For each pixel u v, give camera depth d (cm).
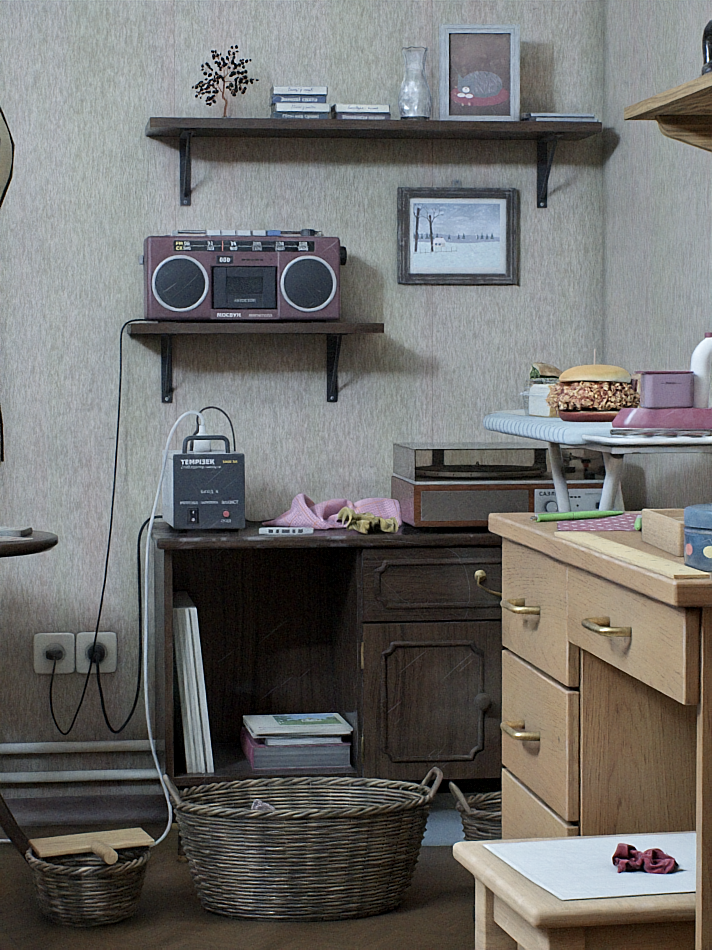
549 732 270.7
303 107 463.0
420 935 387.8
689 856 243.9
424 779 413.5
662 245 442.2
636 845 249.3
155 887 422.8
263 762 448.6
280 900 395.4
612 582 240.1
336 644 474.8
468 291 485.9
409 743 444.1
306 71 479.1
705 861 214.4
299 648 480.0
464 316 486.1
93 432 477.2
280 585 478.8
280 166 479.4
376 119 461.5
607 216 484.8
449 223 483.9
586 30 486.3
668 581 213.5
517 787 289.3
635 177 461.7
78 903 396.3
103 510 478.3
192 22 475.4
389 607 441.7
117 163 474.9
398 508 462.1
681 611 214.2
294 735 449.0
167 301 460.4
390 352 484.4
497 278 484.9
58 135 473.1
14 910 405.7
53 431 476.1
